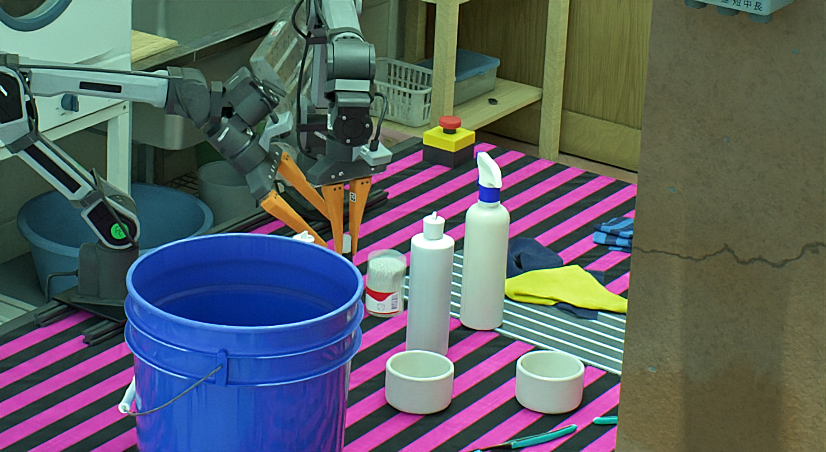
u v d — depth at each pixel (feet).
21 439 10.136
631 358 7.164
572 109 21.237
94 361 10.906
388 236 12.517
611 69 20.898
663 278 7.031
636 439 7.220
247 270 10.120
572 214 12.928
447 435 10.330
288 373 9.286
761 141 6.731
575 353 11.182
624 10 20.683
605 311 11.668
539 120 21.437
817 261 6.711
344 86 11.098
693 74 6.814
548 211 12.957
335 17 11.577
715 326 6.961
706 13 6.744
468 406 10.612
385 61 20.506
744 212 6.816
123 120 15.362
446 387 10.513
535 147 21.521
